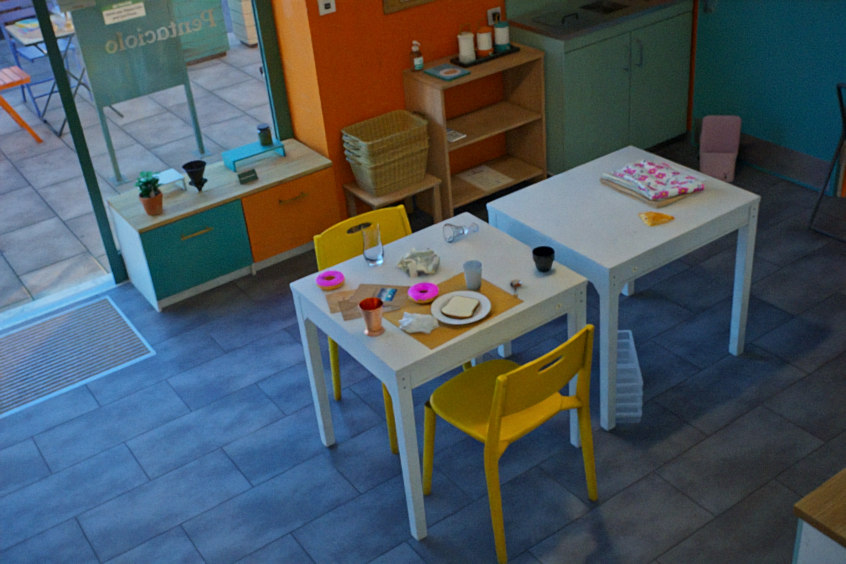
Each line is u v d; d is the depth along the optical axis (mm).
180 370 4430
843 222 5040
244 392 4244
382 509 3559
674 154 5921
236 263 5005
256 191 4910
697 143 5945
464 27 5339
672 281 4702
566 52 5179
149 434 4053
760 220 5135
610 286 3468
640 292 4644
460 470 3699
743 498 3447
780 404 3861
